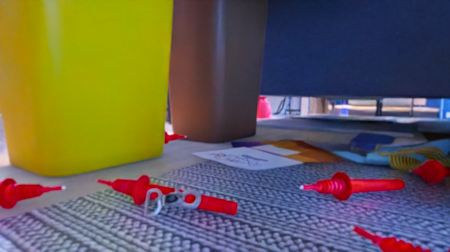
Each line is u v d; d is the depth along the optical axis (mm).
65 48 413
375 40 869
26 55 404
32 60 400
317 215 299
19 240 239
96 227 266
